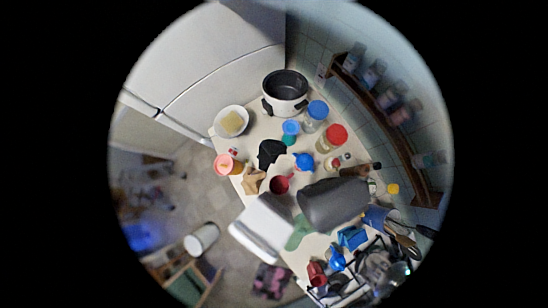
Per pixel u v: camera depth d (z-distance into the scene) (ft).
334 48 0.898
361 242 1.147
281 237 0.915
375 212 1.250
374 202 1.569
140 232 3.958
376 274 0.938
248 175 1.559
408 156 0.756
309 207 0.844
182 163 4.808
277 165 1.720
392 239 1.206
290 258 1.440
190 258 3.626
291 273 3.741
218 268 3.811
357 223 1.516
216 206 4.419
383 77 0.688
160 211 4.308
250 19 0.733
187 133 1.656
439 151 0.453
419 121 0.589
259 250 0.753
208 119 1.744
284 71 1.496
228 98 1.639
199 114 1.523
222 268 3.655
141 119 2.188
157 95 0.825
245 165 1.727
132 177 3.755
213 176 4.671
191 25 0.507
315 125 1.700
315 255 1.439
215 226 4.174
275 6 0.681
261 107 1.917
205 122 1.754
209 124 1.861
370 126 1.166
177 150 4.518
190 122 1.520
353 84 0.902
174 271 2.386
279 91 1.781
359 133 1.408
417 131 0.645
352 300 1.227
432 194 0.623
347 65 0.800
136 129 2.241
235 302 3.362
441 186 0.537
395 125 0.741
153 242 3.895
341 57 0.836
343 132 1.231
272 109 1.627
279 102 1.406
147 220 4.160
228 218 4.322
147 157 4.932
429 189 0.679
